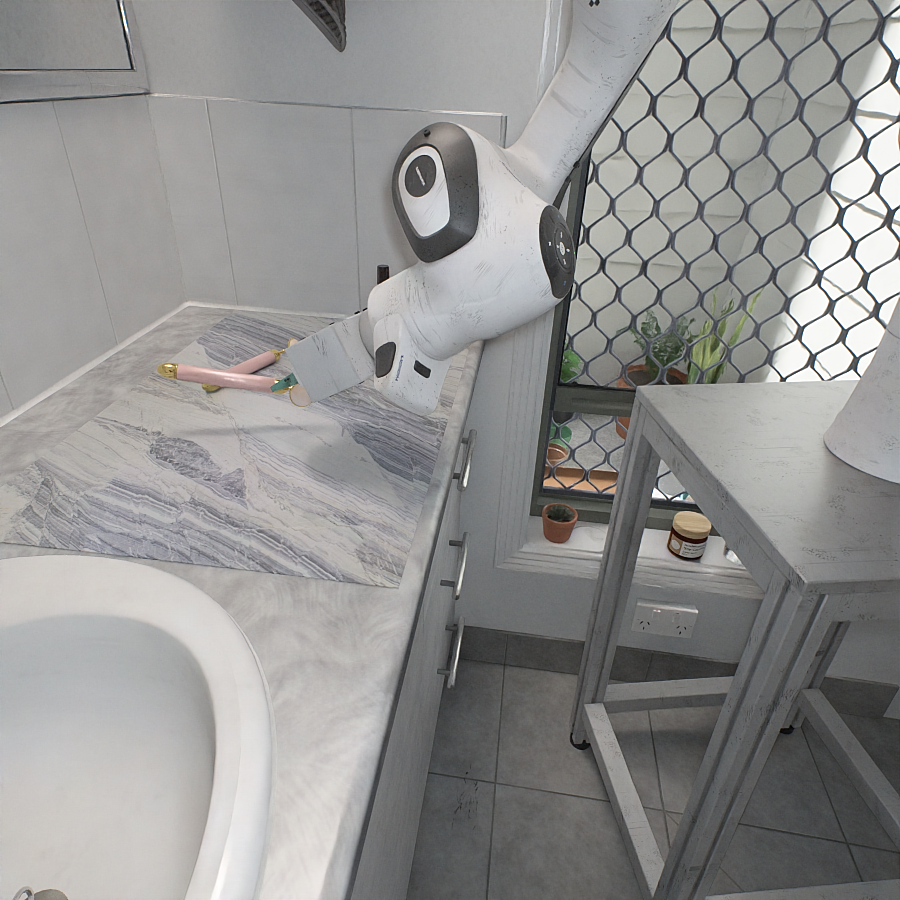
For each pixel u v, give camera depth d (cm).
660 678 137.8
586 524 131.4
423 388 57.7
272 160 94.7
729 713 69.2
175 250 103.4
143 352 90.6
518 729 129.1
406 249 98.6
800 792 120.7
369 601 50.7
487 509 122.6
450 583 95.7
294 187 96.2
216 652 44.1
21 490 61.6
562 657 138.8
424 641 82.5
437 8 83.5
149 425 72.9
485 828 112.6
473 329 54.5
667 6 48.7
